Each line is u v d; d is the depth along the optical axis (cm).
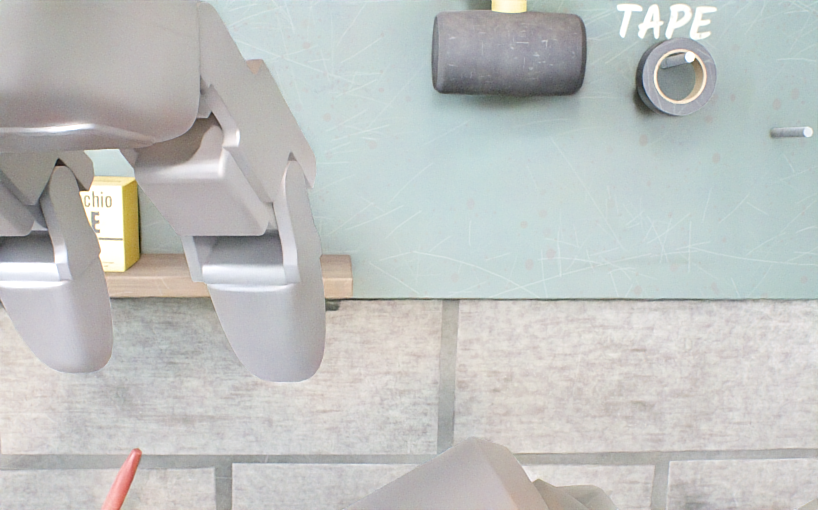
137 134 18.5
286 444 89.3
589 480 91.6
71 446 88.2
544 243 85.0
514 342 88.5
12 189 23.9
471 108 82.4
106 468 88.9
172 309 86.2
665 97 78.8
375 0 80.2
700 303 88.9
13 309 26.6
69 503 89.1
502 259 85.1
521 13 75.6
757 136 84.3
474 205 84.0
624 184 84.4
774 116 84.0
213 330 86.8
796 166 85.0
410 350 88.2
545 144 83.3
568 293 86.0
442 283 85.2
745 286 86.9
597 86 82.6
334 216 83.5
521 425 90.2
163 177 21.5
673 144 84.0
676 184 84.7
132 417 88.0
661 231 85.4
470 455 15.8
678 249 85.8
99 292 27.1
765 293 87.1
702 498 92.8
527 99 82.5
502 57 74.3
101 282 27.1
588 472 91.5
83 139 18.1
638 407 90.5
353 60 81.0
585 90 82.6
